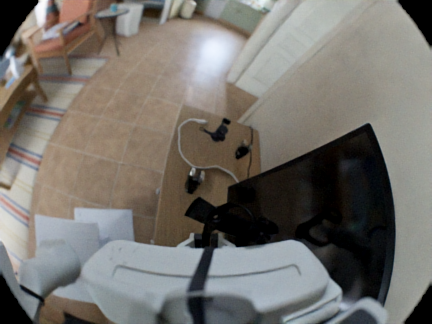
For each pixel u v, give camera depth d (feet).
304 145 1.495
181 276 0.258
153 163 3.119
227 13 8.040
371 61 0.593
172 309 0.171
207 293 0.176
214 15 8.279
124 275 0.219
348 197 0.429
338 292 0.166
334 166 0.527
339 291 0.167
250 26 9.108
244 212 1.151
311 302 0.171
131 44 3.938
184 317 0.168
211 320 0.171
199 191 1.637
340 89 1.033
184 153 1.709
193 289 0.180
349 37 0.746
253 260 0.320
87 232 1.039
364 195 0.359
